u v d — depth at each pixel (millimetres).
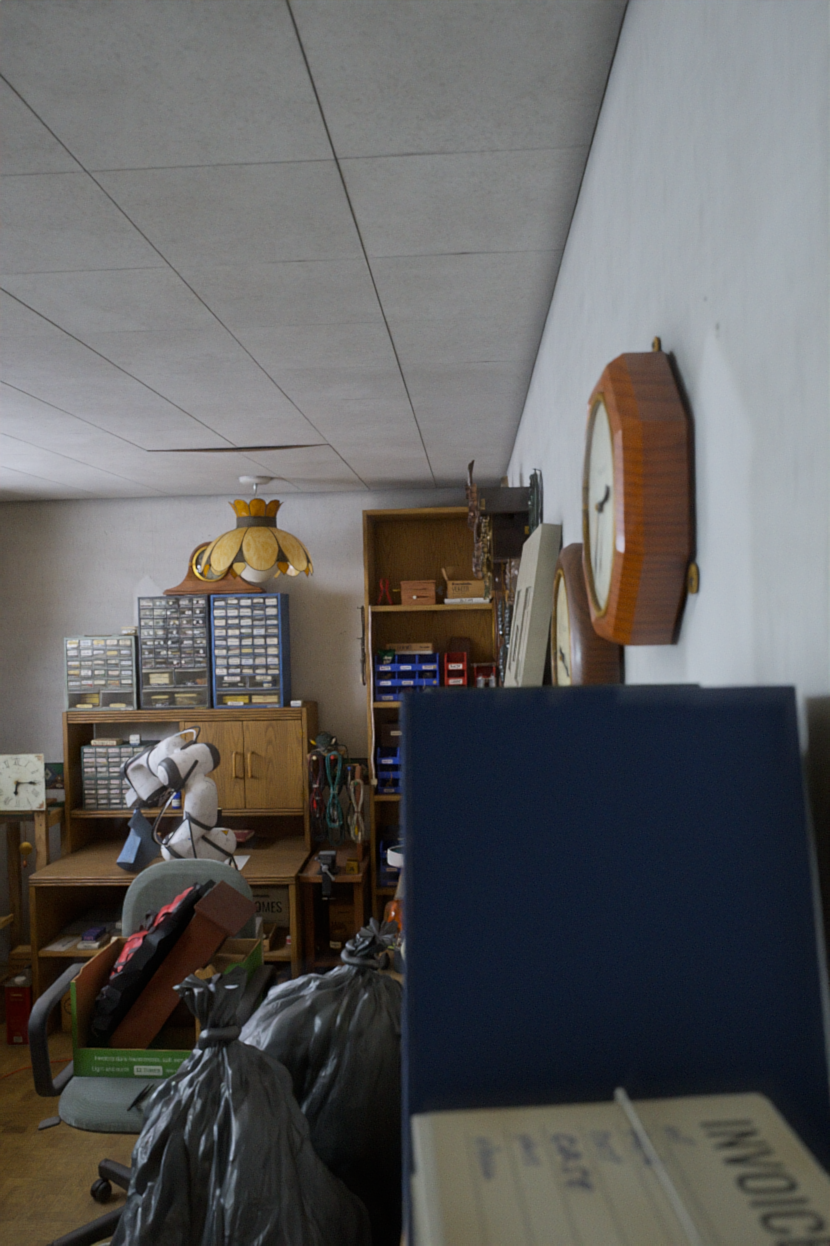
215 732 3830
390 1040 1874
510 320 1682
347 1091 1828
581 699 383
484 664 3899
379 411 2433
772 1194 269
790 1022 356
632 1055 357
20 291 1470
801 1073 352
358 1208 1661
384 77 901
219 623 3843
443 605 3738
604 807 374
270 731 3818
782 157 423
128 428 2577
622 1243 250
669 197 657
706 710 379
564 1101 355
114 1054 2359
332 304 1568
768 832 369
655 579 616
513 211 1216
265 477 3540
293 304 1563
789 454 423
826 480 380
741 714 378
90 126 977
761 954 361
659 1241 251
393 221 1238
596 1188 274
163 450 2930
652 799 374
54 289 1465
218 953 2617
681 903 366
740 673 509
